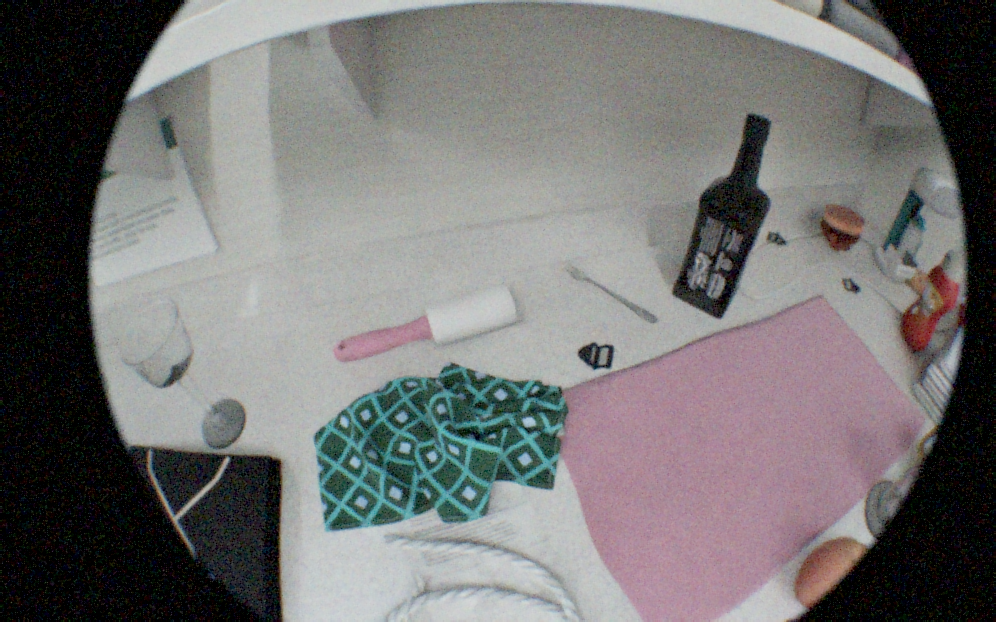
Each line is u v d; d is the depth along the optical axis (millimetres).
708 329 501
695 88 493
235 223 423
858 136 648
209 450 330
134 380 376
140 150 261
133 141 245
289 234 462
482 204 525
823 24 153
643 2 134
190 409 366
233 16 91
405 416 398
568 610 237
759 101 531
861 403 381
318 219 464
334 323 501
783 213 696
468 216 531
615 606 250
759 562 258
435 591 259
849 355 444
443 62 393
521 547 298
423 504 322
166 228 375
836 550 202
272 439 359
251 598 192
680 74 474
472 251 546
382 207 484
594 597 258
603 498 331
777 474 330
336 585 249
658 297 549
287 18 101
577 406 412
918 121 464
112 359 394
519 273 585
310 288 503
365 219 487
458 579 271
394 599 248
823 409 384
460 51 390
